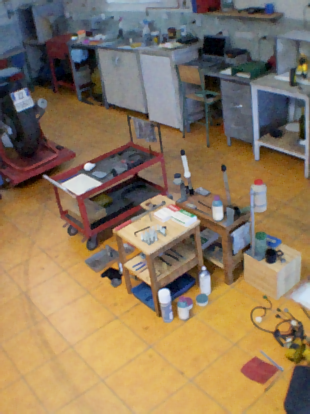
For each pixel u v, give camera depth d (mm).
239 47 4630
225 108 4383
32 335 2733
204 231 3111
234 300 2744
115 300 2909
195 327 2606
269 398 2108
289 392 2062
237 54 4339
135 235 2615
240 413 2066
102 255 3335
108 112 6083
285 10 3967
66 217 3485
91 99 6730
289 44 3879
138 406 2195
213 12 4401
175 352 2468
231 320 2606
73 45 6223
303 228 3249
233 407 2103
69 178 3441
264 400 2104
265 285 2711
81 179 3386
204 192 3004
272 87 3704
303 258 2966
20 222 3936
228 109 4356
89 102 6491
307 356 2194
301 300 2637
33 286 3148
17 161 4595
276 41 3744
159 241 2542
